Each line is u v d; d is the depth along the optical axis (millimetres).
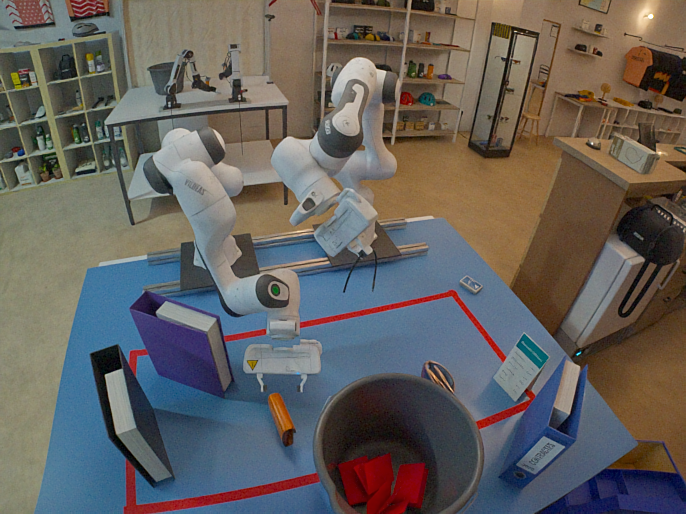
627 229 1554
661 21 4898
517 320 1316
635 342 2152
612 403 1783
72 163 3549
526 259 2091
